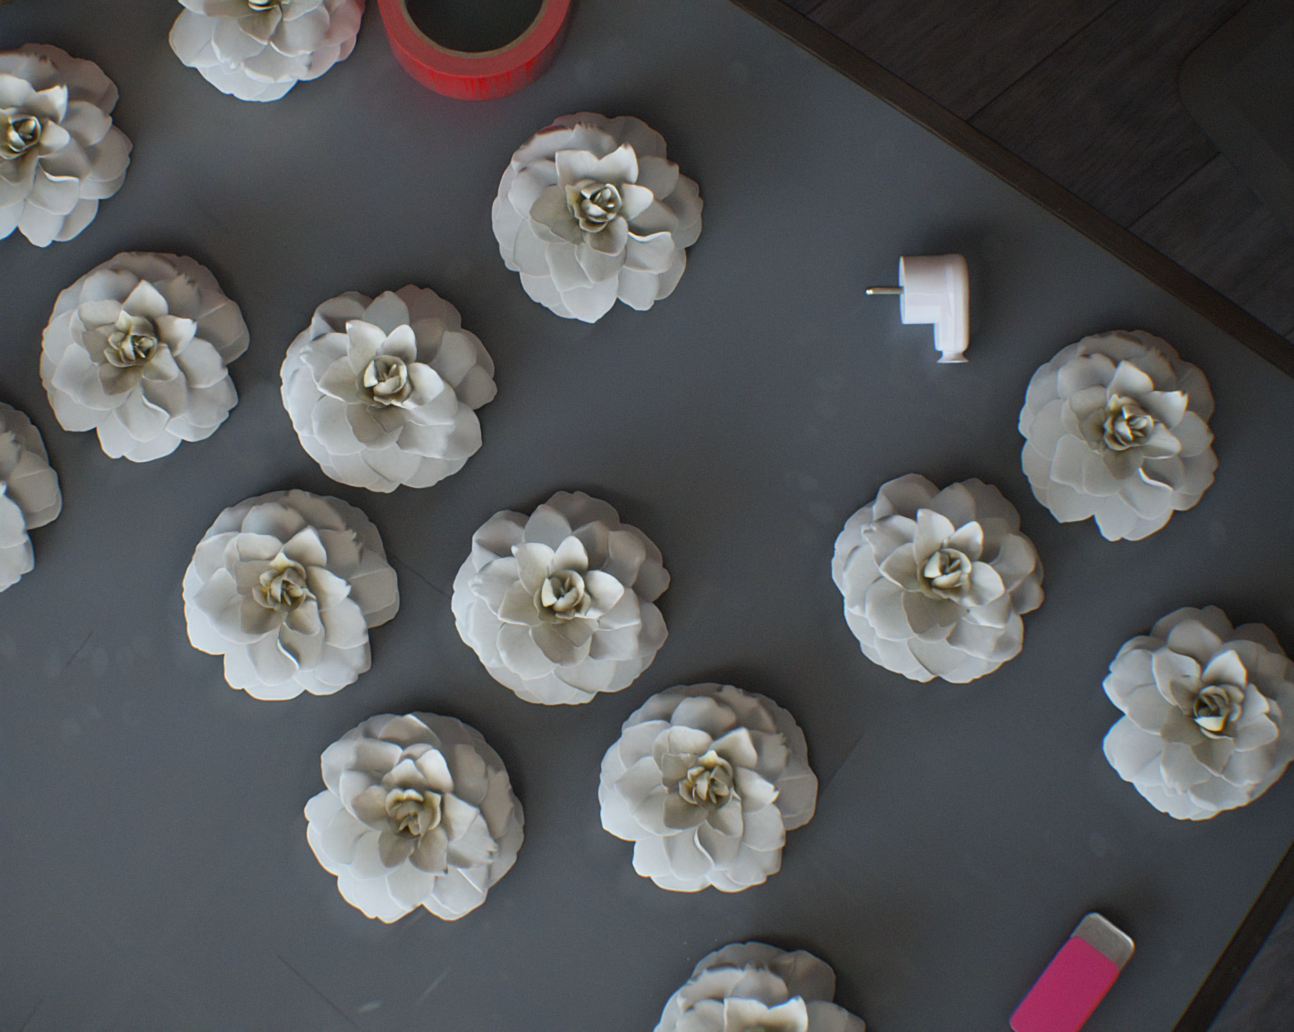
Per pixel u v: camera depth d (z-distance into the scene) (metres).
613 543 1.510
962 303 1.515
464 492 1.542
